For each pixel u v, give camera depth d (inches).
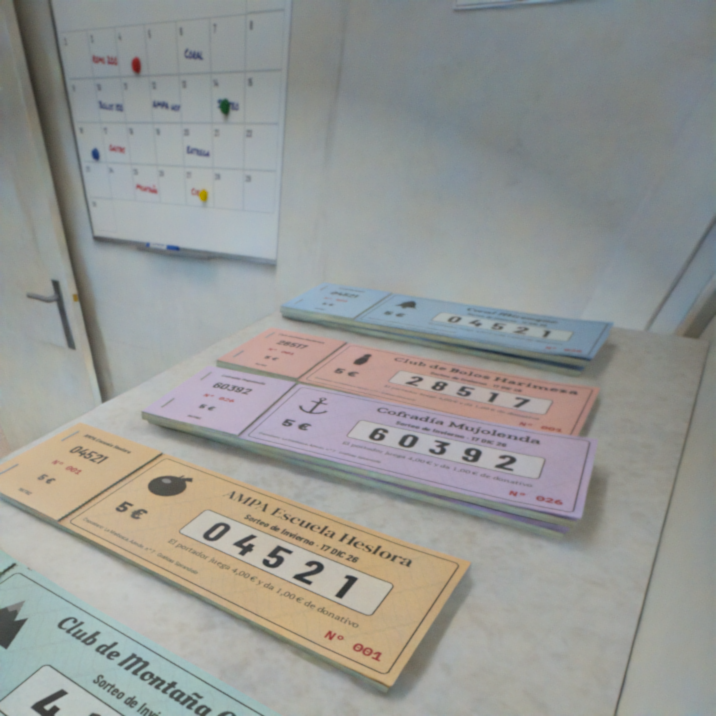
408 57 34.19
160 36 44.50
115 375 77.69
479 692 5.37
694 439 8.19
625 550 6.79
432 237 40.23
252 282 55.22
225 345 12.24
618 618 5.99
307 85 37.98
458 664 5.62
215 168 49.19
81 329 69.96
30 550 7.23
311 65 37.09
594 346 10.47
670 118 30.17
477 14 31.34
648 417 9.18
